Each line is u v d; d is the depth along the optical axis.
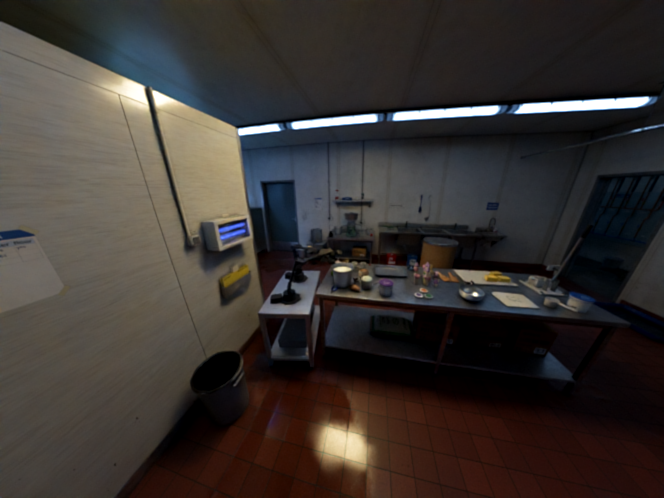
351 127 3.129
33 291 0.671
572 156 3.243
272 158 4.467
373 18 1.107
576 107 2.030
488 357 1.655
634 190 3.694
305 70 1.606
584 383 1.564
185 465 1.116
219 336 1.634
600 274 3.669
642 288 2.399
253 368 1.796
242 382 1.366
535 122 2.765
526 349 1.662
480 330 1.702
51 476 0.722
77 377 0.792
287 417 1.387
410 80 1.764
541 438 1.217
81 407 0.806
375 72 1.644
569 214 3.427
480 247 4.137
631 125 2.573
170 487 1.024
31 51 0.628
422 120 2.794
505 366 1.560
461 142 3.556
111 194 0.880
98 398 0.862
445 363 1.616
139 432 1.036
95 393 0.852
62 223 0.734
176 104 1.149
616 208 4.033
